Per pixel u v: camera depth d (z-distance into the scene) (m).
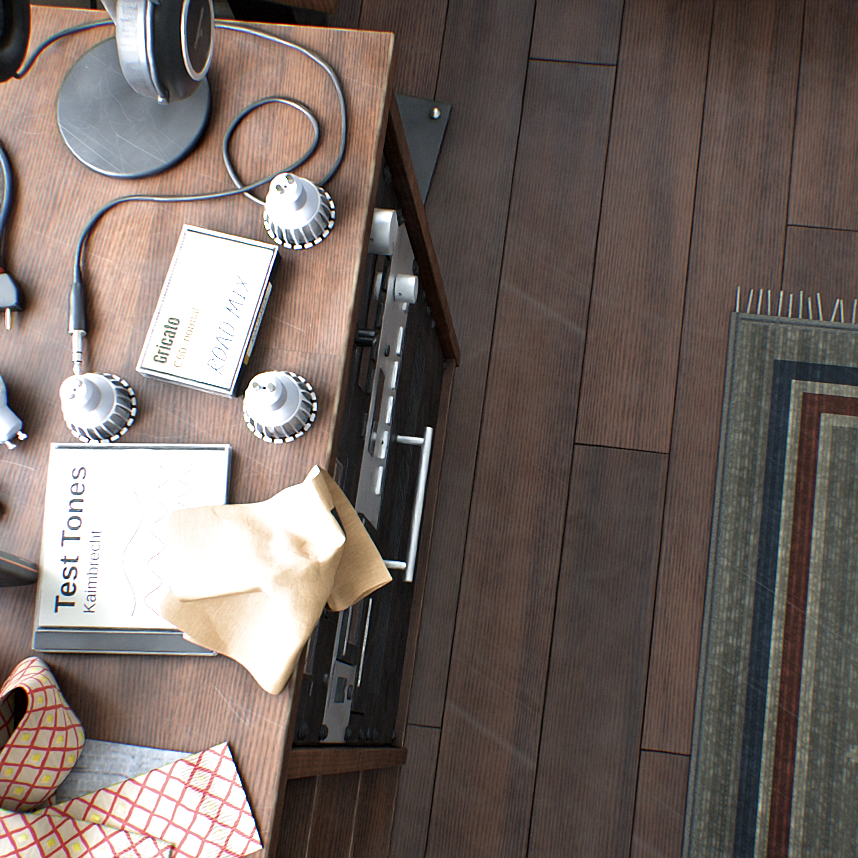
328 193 0.937
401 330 1.276
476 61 1.896
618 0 1.898
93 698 0.871
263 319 0.920
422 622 1.725
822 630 1.675
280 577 0.817
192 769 0.850
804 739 1.647
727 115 1.845
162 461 0.894
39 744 0.823
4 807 0.830
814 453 1.725
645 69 1.871
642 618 1.702
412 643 1.600
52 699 0.827
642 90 1.864
